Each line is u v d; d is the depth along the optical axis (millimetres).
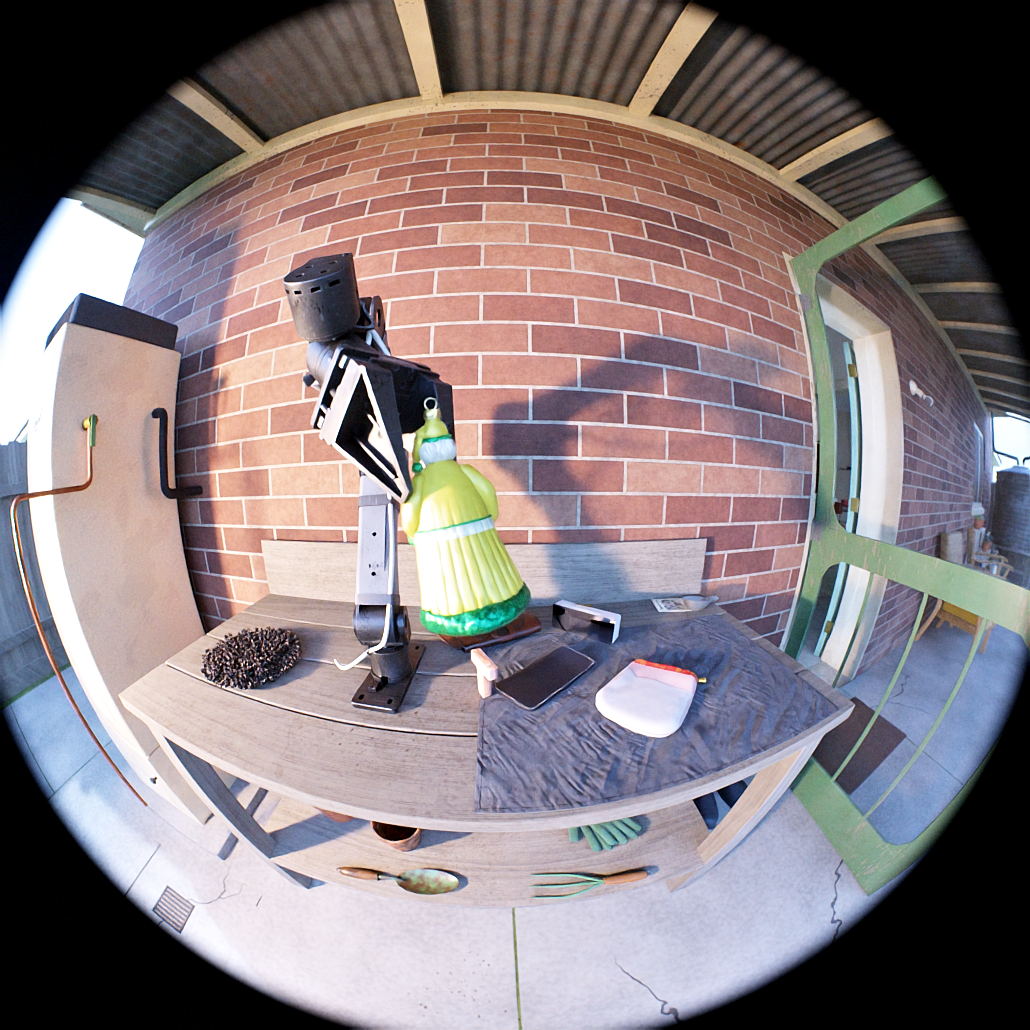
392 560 428
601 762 291
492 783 268
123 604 411
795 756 271
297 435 711
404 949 229
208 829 358
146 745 329
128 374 398
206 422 687
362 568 430
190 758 267
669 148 568
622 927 295
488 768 290
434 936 291
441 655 539
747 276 665
